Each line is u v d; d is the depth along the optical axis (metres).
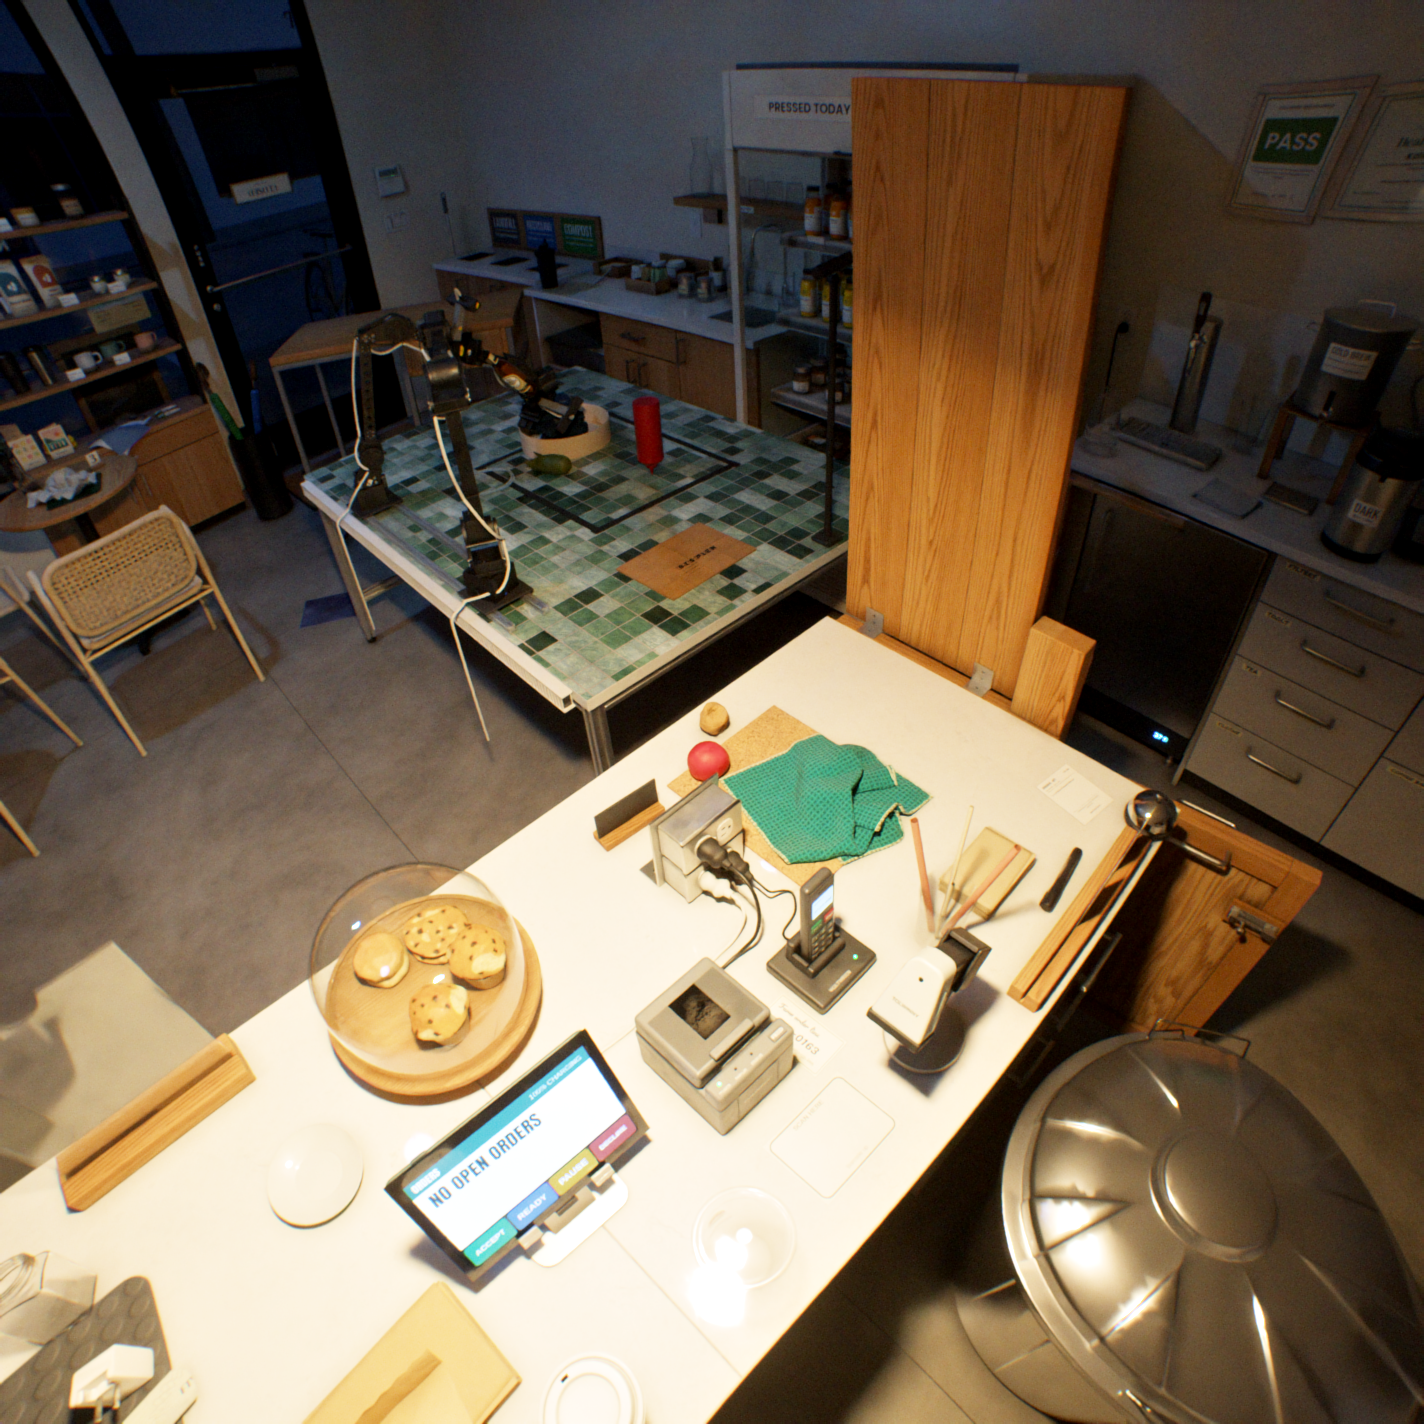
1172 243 2.086
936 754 1.302
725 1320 0.723
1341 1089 1.627
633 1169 0.850
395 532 2.296
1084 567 2.236
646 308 3.247
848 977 0.997
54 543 3.434
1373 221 1.728
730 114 2.174
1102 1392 0.831
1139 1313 0.832
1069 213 0.862
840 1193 0.816
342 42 3.544
